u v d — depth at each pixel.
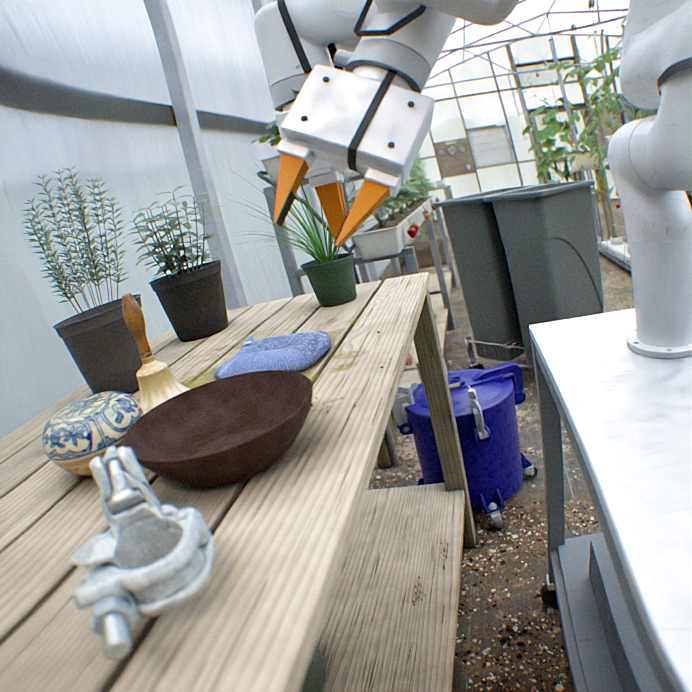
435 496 1.223
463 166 9.230
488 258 2.037
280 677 0.203
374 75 0.392
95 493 0.425
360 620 0.868
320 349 0.664
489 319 2.172
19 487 0.467
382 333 0.722
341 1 0.434
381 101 0.390
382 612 0.878
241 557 0.304
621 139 0.517
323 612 0.260
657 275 0.551
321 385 0.578
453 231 2.109
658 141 0.437
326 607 0.265
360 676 0.731
